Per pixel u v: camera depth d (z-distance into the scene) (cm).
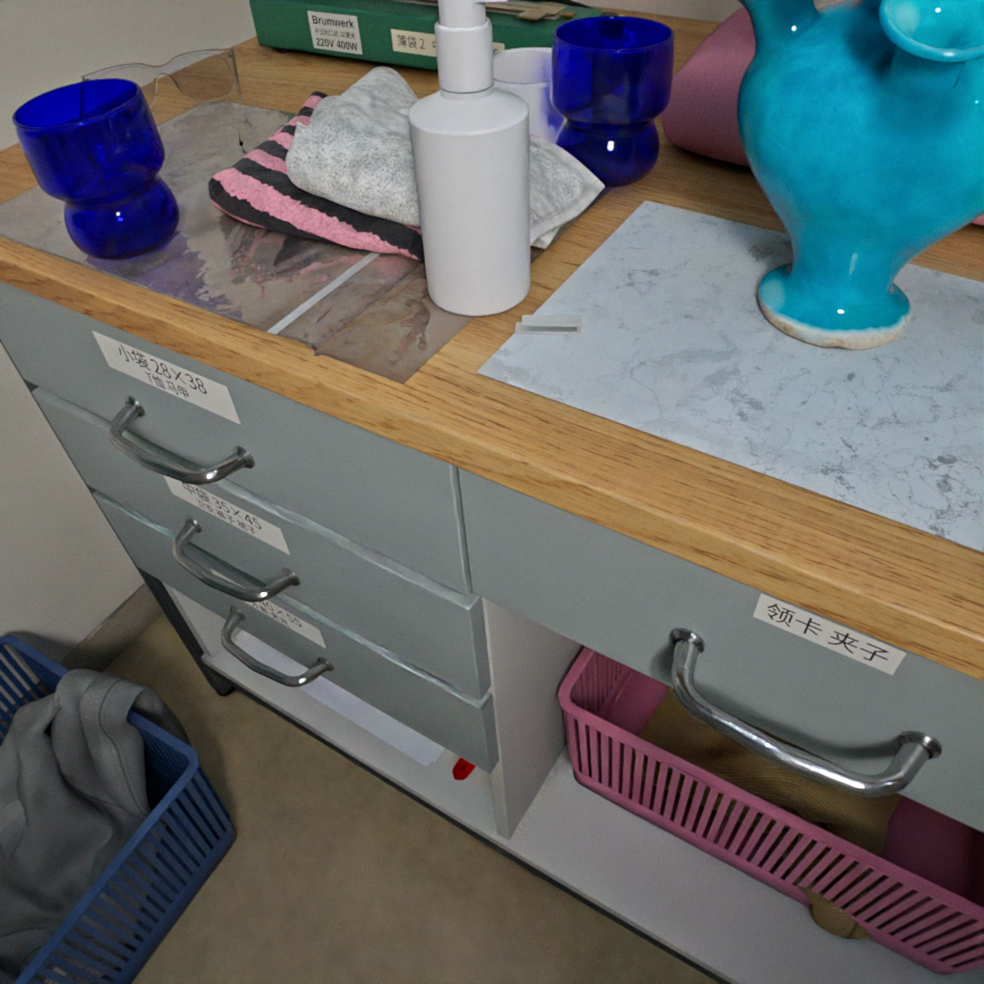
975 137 31.0
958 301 45.3
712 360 42.4
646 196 56.1
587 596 46.3
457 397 41.4
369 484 51.5
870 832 83.7
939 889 67.7
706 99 56.2
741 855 85.8
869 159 32.3
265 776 114.4
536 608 50.4
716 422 38.9
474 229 42.2
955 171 31.8
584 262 49.9
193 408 58.3
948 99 30.4
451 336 45.2
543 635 73.8
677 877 89.9
